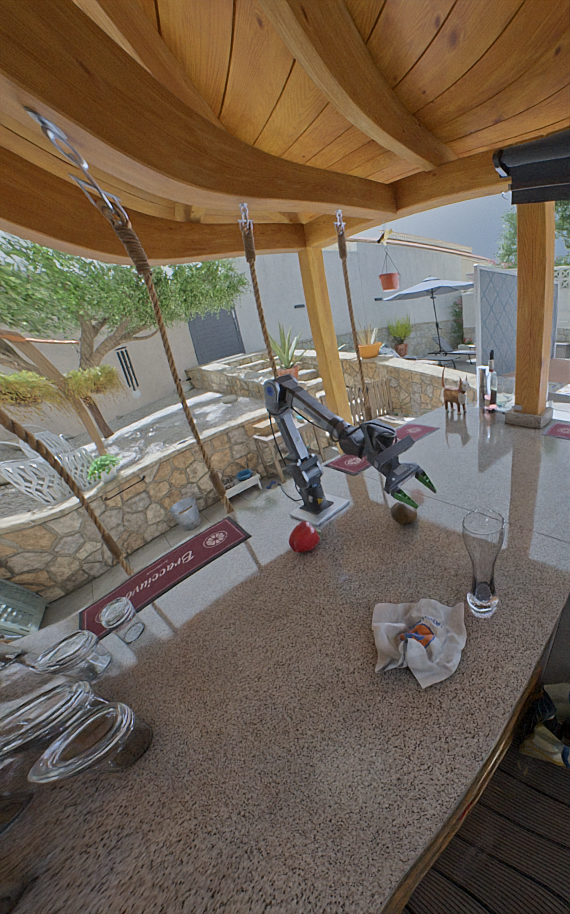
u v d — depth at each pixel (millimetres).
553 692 1065
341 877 282
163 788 347
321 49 651
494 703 502
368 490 1141
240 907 260
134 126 595
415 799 381
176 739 416
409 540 886
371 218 1378
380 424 784
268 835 316
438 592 721
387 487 774
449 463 1288
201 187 692
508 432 1552
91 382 2195
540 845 836
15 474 1690
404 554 838
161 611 678
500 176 1026
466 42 715
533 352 1420
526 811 953
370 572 787
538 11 676
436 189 1202
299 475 927
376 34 712
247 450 3197
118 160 604
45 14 539
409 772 415
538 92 814
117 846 303
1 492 2176
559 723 1234
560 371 3024
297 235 1706
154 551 2390
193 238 1210
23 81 525
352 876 284
